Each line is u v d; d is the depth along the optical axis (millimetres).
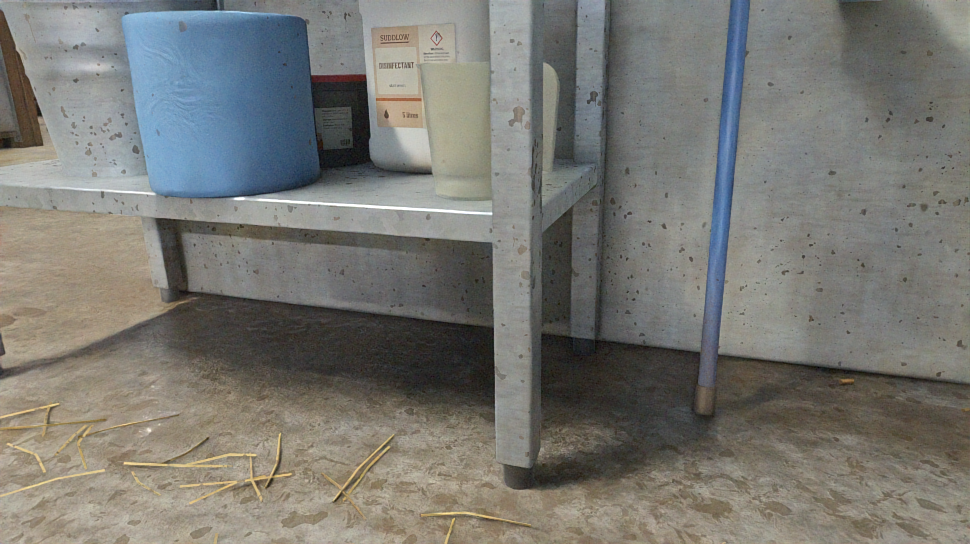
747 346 970
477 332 1102
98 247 1685
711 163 913
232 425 825
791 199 892
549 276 1044
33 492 699
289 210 685
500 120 577
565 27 927
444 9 752
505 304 627
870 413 828
